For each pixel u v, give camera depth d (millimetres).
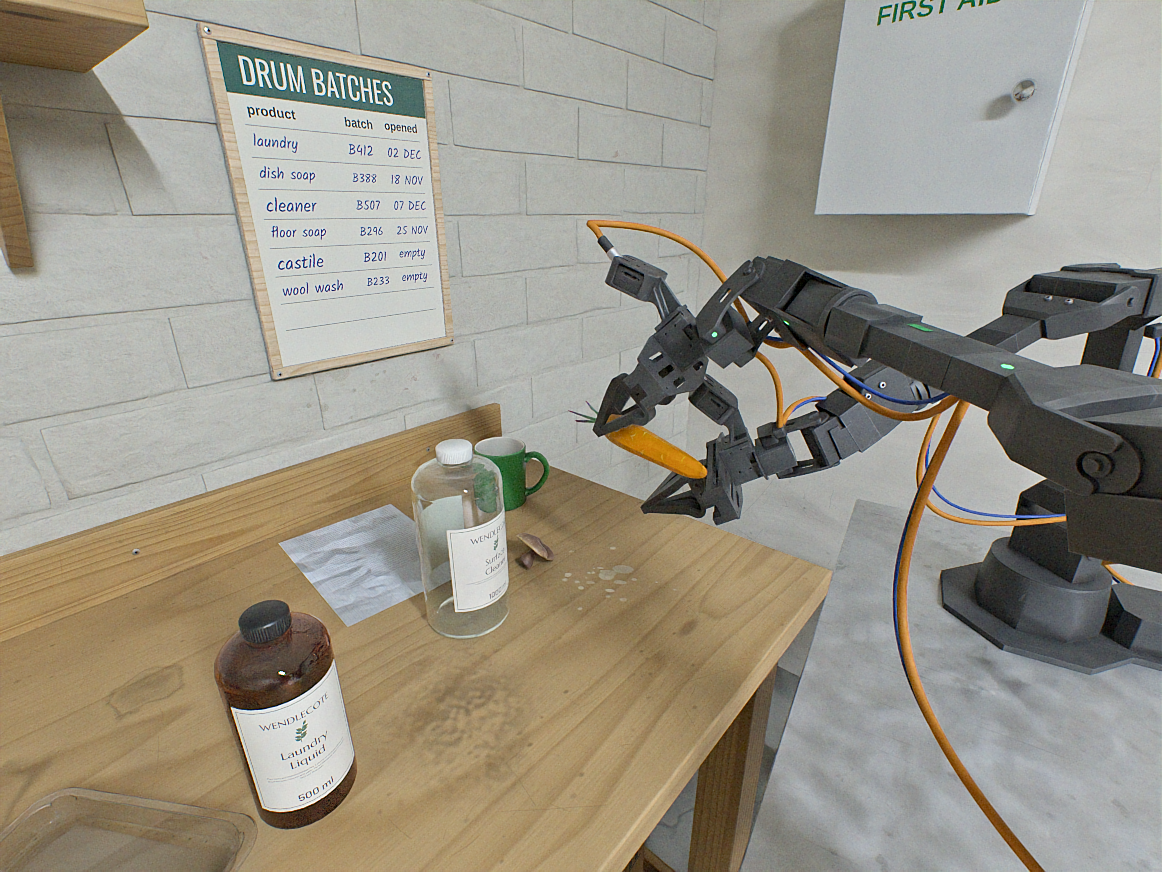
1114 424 222
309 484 827
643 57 1173
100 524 665
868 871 460
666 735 496
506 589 626
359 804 439
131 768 469
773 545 1640
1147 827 492
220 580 710
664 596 676
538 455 864
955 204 1017
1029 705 614
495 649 595
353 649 596
